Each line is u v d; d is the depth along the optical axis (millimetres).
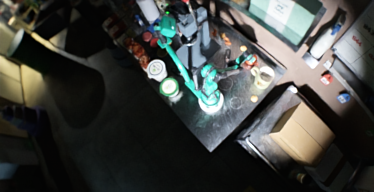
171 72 1141
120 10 1466
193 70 649
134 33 1290
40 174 1997
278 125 861
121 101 2123
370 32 334
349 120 694
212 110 962
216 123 980
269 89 982
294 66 890
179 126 1886
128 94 2136
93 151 1969
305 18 412
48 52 2567
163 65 1007
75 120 2174
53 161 2029
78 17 2985
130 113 2045
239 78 1041
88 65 2449
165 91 1021
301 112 746
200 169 1692
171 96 1058
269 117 958
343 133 802
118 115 2067
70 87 2392
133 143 1914
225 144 1732
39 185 1863
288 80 1042
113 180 1801
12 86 2410
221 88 1043
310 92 906
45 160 2062
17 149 1782
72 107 2258
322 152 655
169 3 1292
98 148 1971
